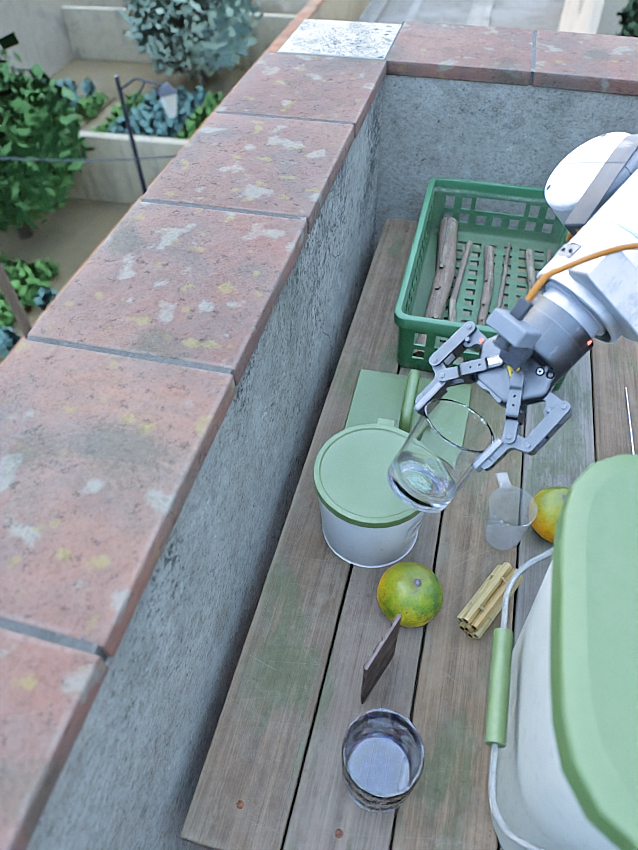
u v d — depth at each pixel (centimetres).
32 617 45.7
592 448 93.7
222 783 65.5
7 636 44.8
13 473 54.5
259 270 73.3
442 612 77.4
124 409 59.2
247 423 72.1
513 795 52.0
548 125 118.4
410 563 76.1
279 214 81.4
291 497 104.1
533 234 127.5
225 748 67.7
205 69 1734.6
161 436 56.9
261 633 76.2
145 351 64.6
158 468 54.5
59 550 49.4
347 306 126.1
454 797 64.1
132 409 59.2
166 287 71.6
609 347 108.1
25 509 52.0
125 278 73.0
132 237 78.7
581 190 60.6
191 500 59.0
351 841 61.7
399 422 90.8
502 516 86.3
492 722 51.2
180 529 57.4
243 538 79.4
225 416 64.1
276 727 69.1
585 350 57.2
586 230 56.2
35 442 56.8
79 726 42.5
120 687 50.2
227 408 62.0
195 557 62.9
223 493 68.2
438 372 62.5
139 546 49.5
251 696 71.3
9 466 55.1
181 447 56.0
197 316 68.0
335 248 103.5
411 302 112.8
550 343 55.9
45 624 45.4
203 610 68.1
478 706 70.0
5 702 41.8
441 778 65.3
